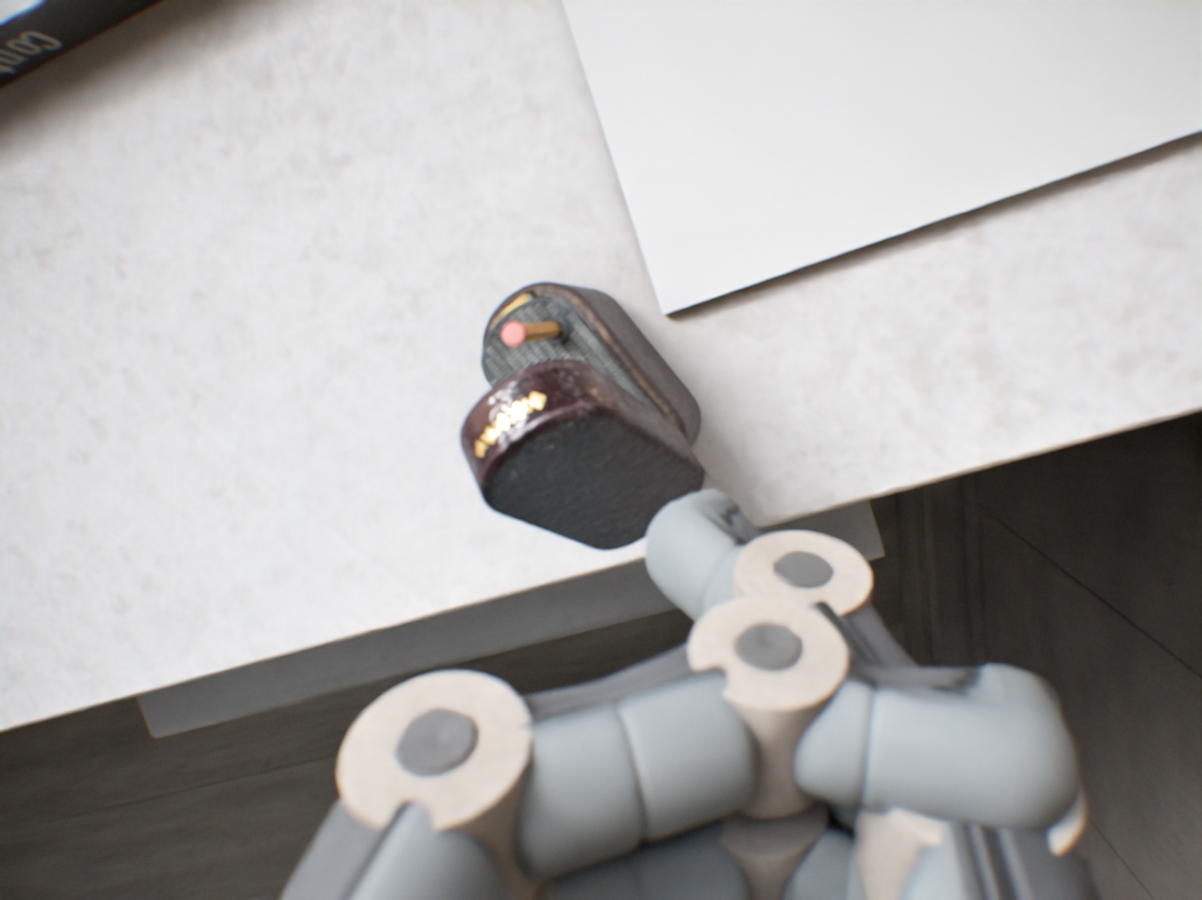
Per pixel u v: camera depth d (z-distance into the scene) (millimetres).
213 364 201
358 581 202
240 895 1165
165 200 197
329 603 204
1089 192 157
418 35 179
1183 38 147
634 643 989
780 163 164
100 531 215
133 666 219
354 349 193
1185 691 380
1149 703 412
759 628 70
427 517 195
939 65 156
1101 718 468
